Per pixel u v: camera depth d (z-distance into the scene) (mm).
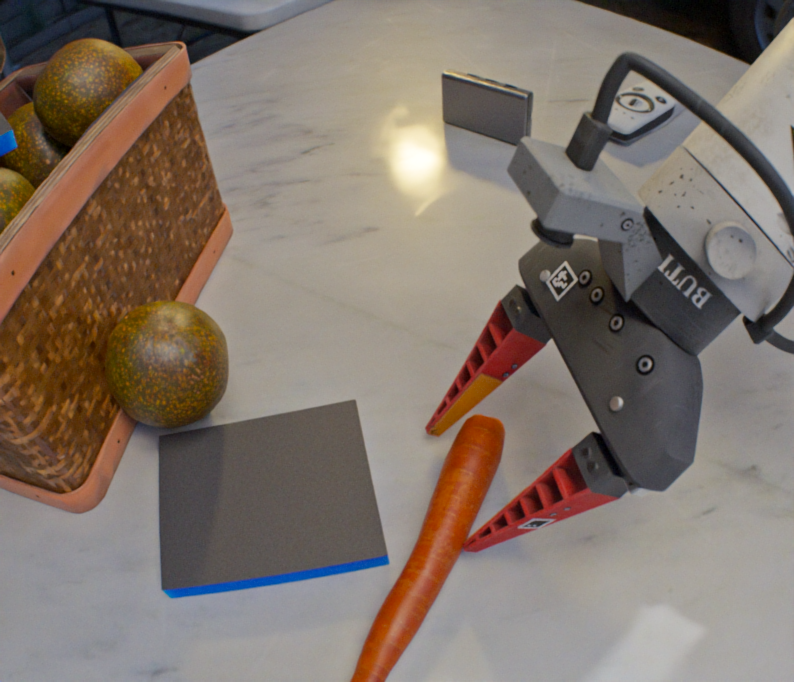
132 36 2877
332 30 769
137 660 286
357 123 598
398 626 280
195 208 437
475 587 309
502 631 292
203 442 358
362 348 415
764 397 367
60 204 286
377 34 748
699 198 216
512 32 737
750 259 198
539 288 297
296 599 309
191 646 292
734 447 347
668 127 577
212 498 335
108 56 339
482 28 748
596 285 269
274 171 553
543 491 274
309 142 581
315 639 295
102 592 311
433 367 401
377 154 559
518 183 214
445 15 784
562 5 808
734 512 320
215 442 358
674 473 236
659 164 534
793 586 285
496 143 562
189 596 310
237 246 489
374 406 385
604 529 323
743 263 199
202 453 354
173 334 320
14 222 264
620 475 249
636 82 642
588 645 283
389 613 284
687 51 708
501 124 548
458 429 371
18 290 263
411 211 502
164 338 317
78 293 316
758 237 207
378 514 325
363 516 324
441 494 320
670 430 229
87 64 330
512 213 494
